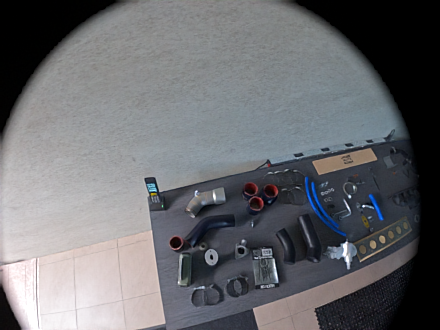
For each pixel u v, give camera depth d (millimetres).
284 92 801
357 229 1072
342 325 1539
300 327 1567
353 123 1113
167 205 1152
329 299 1642
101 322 1608
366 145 1291
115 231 1729
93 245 1872
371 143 1290
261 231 1082
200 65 619
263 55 629
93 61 510
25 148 690
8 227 1161
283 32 560
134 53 529
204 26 507
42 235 1419
